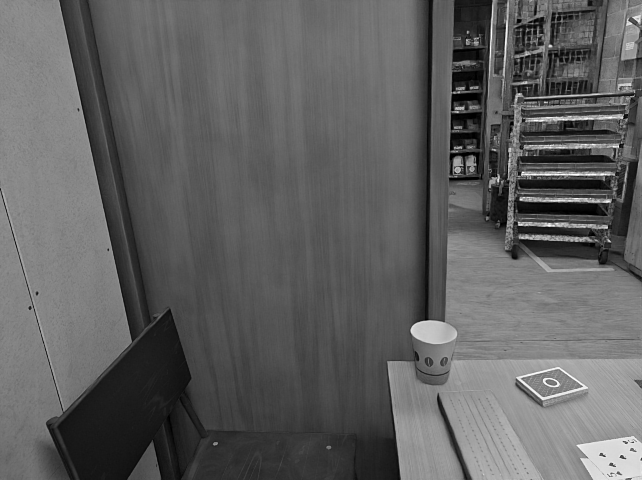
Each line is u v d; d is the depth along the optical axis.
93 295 0.919
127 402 0.833
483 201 4.451
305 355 1.105
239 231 1.018
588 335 2.280
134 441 0.837
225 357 1.124
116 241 1.011
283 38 0.886
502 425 0.651
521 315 2.522
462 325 2.454
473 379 0.788
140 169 0.990
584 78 4.052
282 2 0.866
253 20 0.880
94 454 0.730
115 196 0.978
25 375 0.728
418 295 1.033
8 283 0.699
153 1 0.883
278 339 1.097
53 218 0.807
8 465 0.687
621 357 2.082
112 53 0.919
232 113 0.938
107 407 0.777
